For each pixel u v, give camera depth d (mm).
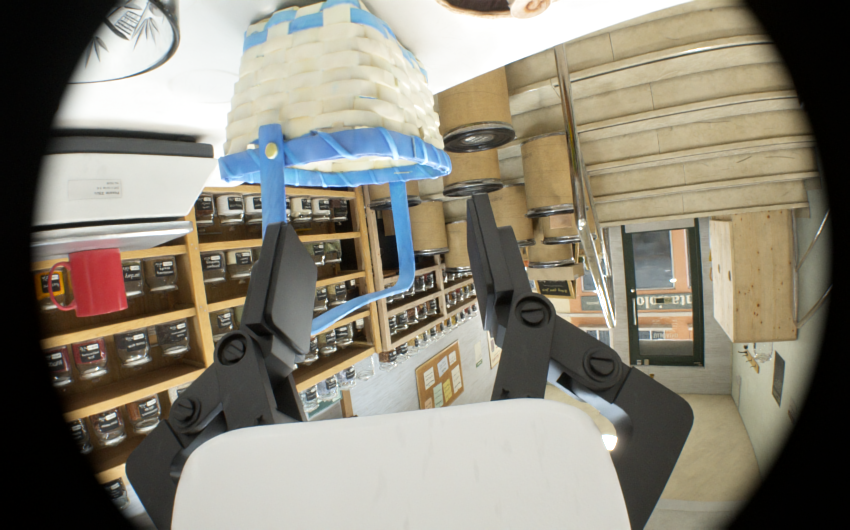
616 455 81
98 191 350
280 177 214
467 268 2847
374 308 2322
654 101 1643
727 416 3729
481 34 309
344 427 75
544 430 70
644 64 1426
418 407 3283
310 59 217
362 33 218
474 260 120
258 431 77
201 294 1389
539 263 2533
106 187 357
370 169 388
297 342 113
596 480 63
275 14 226
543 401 77
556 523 59
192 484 68
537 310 95
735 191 2122
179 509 65
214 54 277
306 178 353
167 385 1255
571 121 1388
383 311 2369
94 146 349
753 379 3250
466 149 1749
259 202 1704
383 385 2876
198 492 67
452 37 310
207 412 89
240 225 1892
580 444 67
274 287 103
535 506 61
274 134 212
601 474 64
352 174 392
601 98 1771
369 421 76
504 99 1495
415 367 3291
